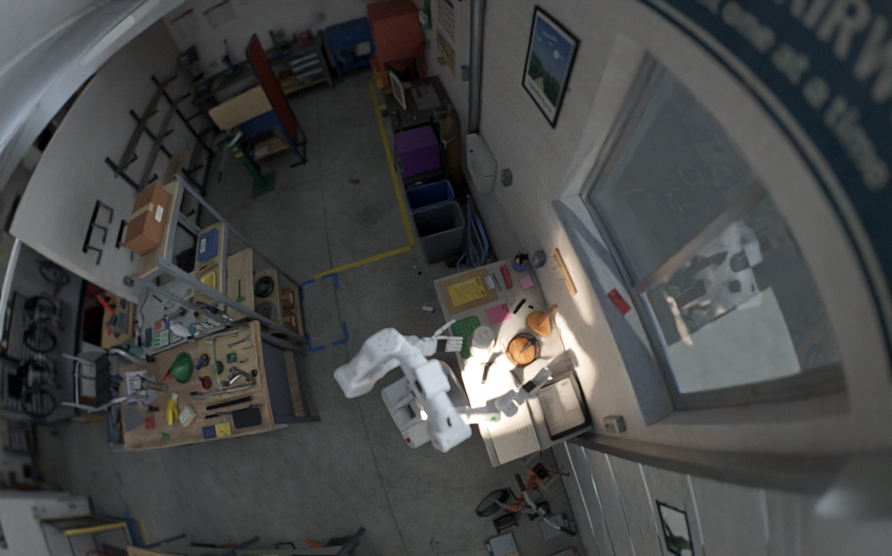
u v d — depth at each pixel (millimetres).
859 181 220
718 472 624
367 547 2143
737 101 423
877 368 222
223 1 2333
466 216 3246
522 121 1494
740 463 562
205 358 1767
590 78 865
